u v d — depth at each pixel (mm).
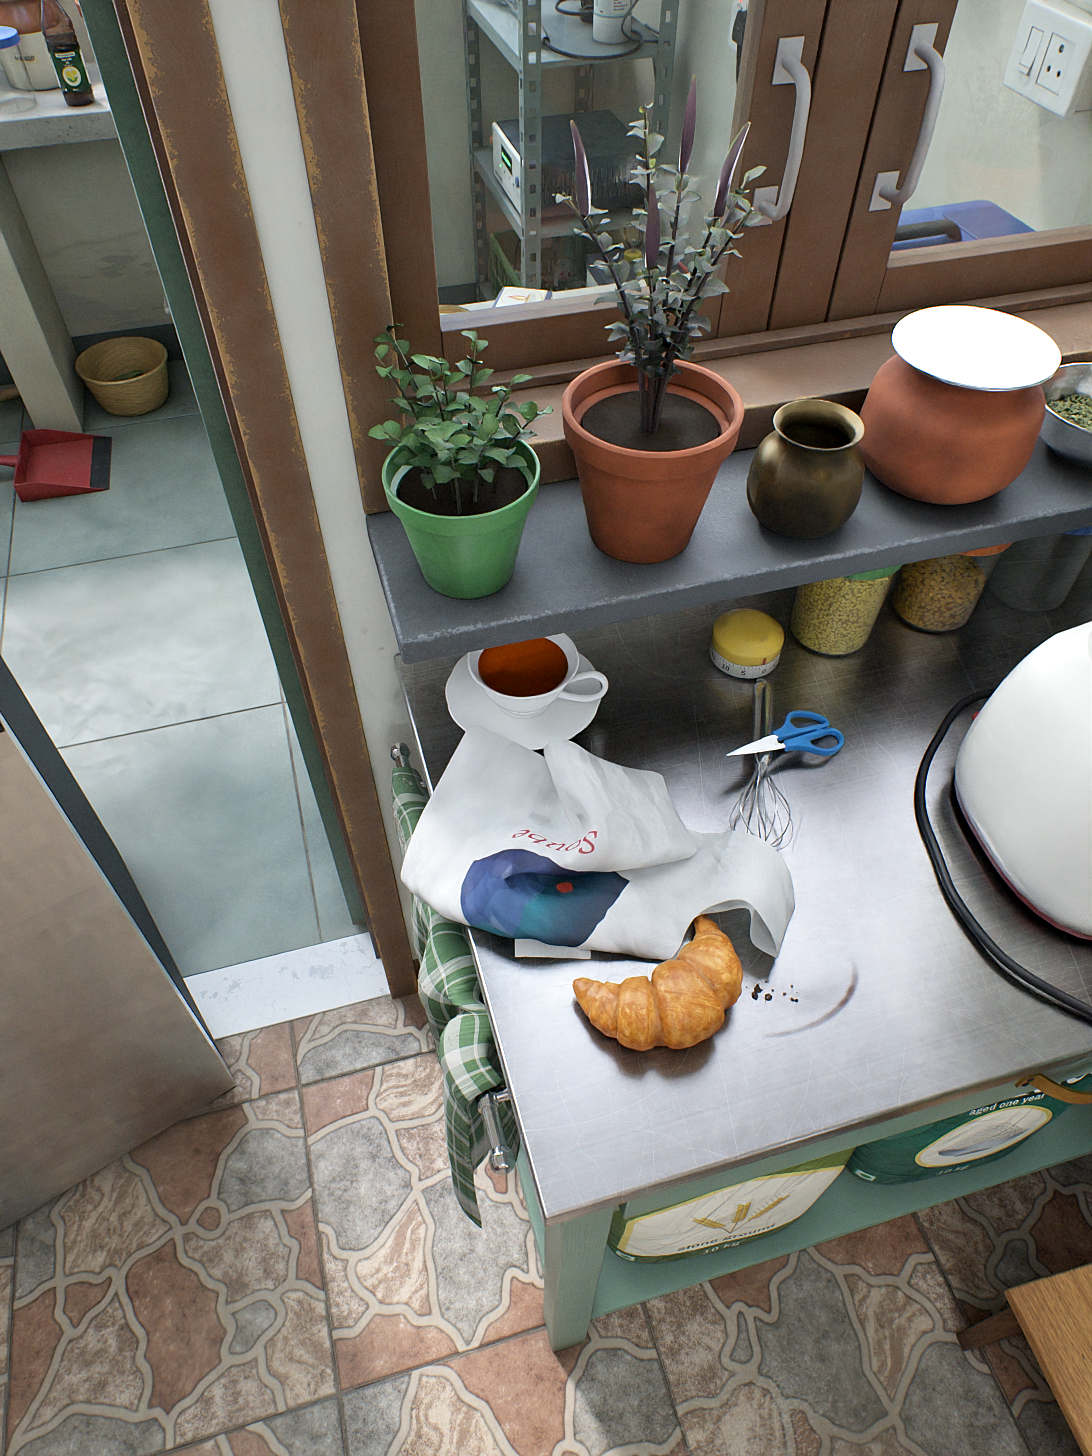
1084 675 709
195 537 2308
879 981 763
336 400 780
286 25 583
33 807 890
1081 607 1036
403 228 792
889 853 838
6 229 2239
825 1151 788
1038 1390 1224
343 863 1494
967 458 796
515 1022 742
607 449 712
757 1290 1296
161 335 2758
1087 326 979
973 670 977
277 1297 1292
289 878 1706
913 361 781
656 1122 694
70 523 2343
